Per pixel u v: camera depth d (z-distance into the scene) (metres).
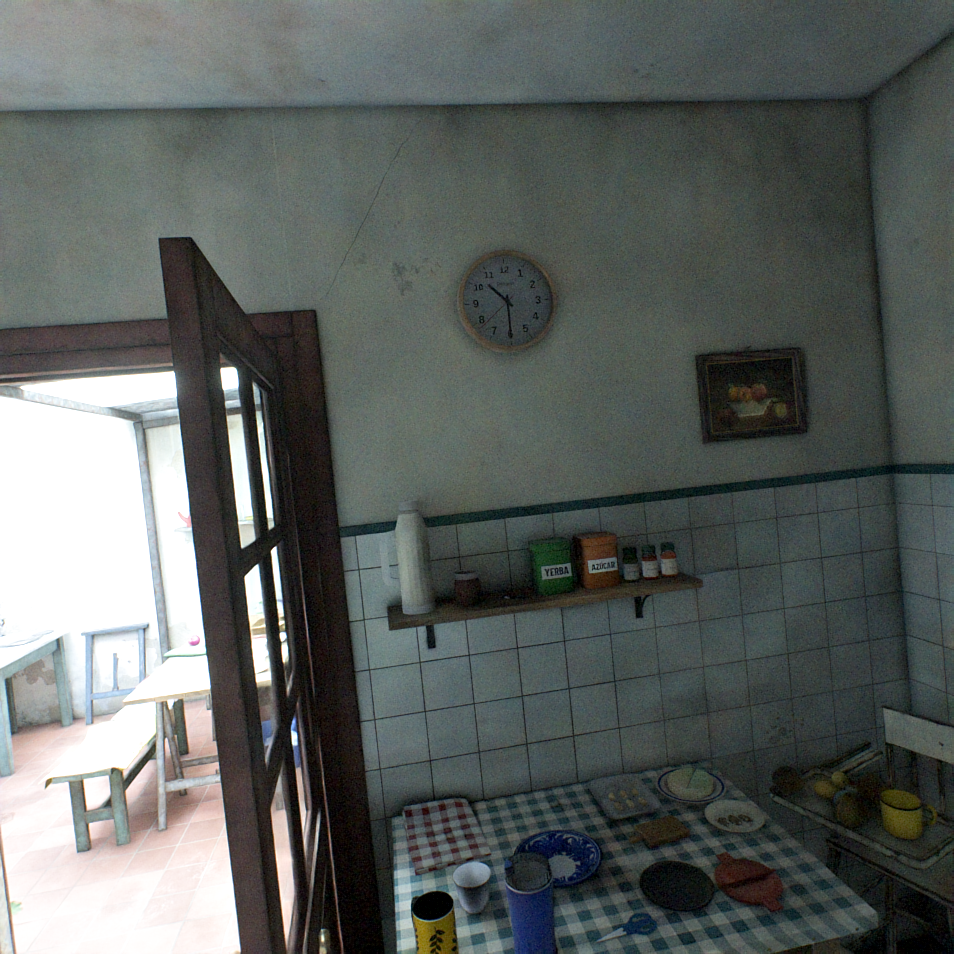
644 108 1.978
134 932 2.582
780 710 2.077
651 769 2.011
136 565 5.189
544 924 1.257
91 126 1.735
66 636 5.117
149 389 5.181
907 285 2.005
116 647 5.177
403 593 1.760
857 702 2.120
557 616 1.955
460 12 1.500
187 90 1.693
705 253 2.017
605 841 1.652
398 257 1.869
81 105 1.712
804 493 2.077
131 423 5.165
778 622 2.070
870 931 2.005
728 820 1.680
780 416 2.055
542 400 1.944
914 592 2.092
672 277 2.002
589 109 1.951
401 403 1.878
